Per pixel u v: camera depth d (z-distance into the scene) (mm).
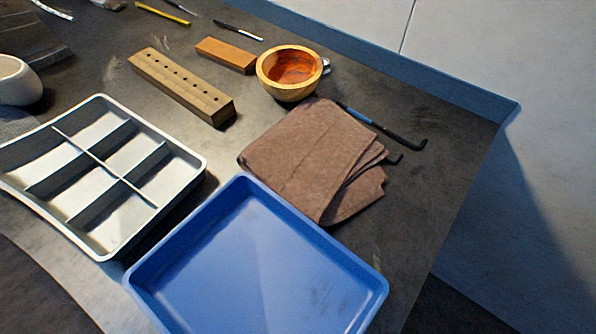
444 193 541
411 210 522
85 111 616
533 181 686
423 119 642
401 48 662
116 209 519
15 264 1309
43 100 667
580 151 587
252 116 644
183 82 645
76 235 456
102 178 554
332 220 487
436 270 1234
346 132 578
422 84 682
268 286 448
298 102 669
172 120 637
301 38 804
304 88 612
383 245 487
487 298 1141
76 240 449
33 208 479
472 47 570
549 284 889
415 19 599
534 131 608
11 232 501
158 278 454
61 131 597
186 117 642
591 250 731
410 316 1188
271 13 817
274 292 444
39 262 473
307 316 426
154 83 678
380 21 647
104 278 457
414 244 488
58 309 1208
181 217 513
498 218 828
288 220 500
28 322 1195
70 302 1219
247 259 470
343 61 750
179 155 577
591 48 483
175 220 510
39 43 720
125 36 804
